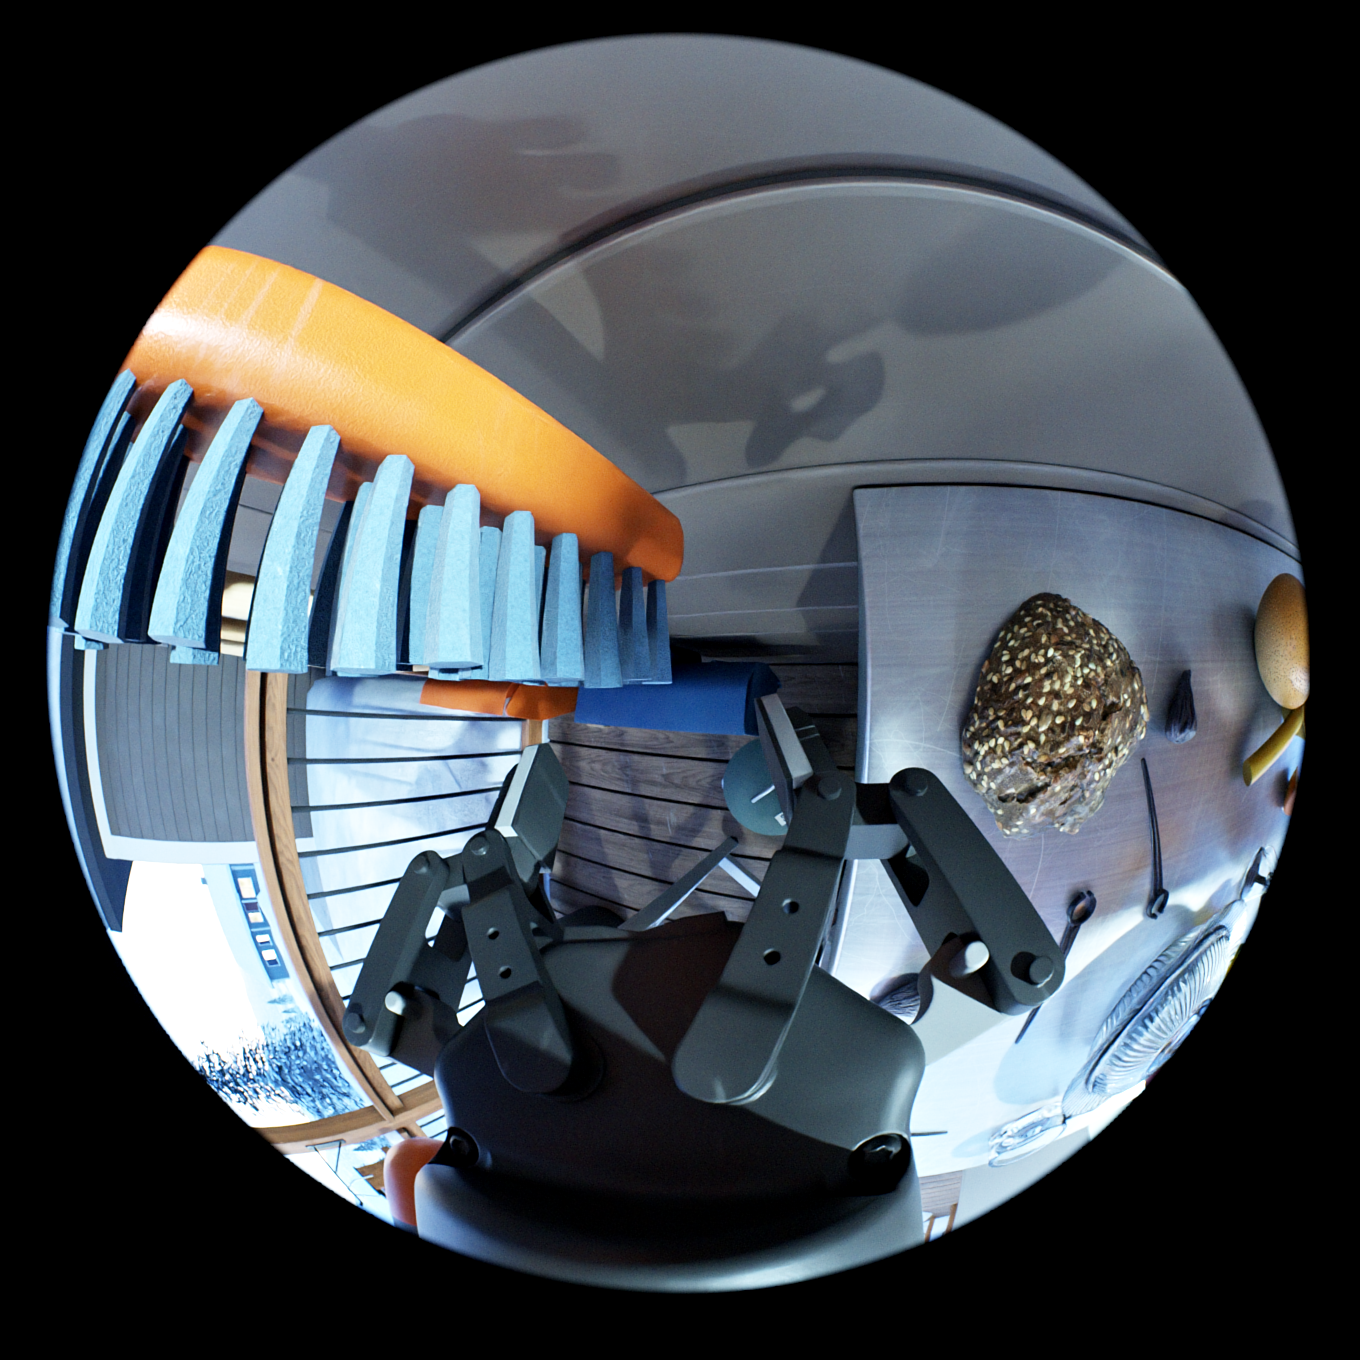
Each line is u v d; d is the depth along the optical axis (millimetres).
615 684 124
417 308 74
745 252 68
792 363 114
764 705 110
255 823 418
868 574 187
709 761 1154
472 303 80
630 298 88
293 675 2273
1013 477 147
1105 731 94
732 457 183
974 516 162
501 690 733
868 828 72
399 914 64
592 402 142
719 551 314
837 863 57
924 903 58
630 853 1231
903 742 171
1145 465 78
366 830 1419
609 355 115
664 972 51
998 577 155
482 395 69
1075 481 125
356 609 53
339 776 1636
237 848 1484
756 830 819
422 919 65
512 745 1366
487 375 70
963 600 163
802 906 52
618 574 151
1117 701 93
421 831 1174
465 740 1239
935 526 172
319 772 1881
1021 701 121
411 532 88
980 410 110
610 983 51
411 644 78
